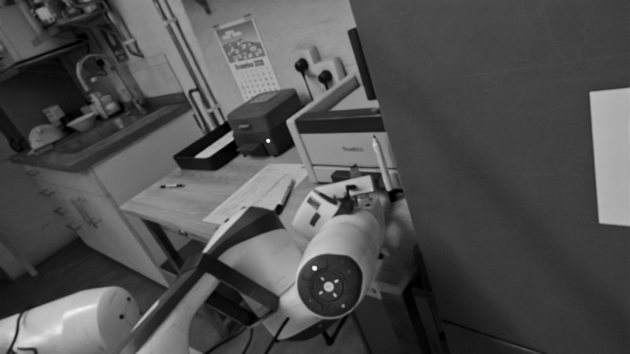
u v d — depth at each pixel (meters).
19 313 0.580
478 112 0.368
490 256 0.460
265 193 1.069
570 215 0.371
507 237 0.430
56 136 2.257
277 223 0.491
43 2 1.810
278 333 0.441
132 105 2.154
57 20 1.735
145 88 2.086
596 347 0.442
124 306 0.539
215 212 1.075
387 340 1.226
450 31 0.342
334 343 1.483
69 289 2.590
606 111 0.304
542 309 0.458
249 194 1.099
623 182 0.325
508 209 0.409
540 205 0.384
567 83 0.310
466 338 0.579
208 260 0.421
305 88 1.370
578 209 0.363
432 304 0.973
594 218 0.359
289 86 1.414
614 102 0.297
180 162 1.468
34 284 2.840
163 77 1.907
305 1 1.166
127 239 1.861
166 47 1.756
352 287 0.404
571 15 0.284
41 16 1.775
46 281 2.814
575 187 0.353
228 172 1.307
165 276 1.870
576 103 0.314
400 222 0.754
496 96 0.350
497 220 0.425
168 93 1.966
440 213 0.470
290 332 0.463
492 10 0.313
